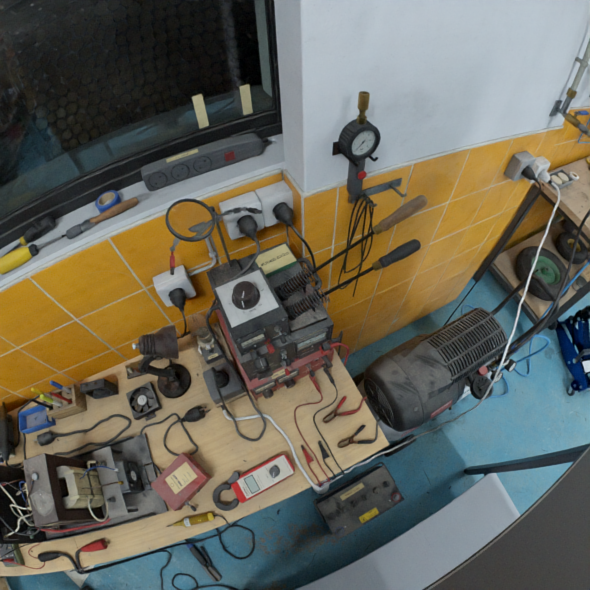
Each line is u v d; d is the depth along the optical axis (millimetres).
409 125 615
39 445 759
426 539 1065
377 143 547
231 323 575
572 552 312
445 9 410
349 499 1216
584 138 1222
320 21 375
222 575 1176
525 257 1703
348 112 531
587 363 1473
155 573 1161
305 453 762
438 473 1397
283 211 699
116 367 895
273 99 672
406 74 506
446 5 404
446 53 492
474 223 1138
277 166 689
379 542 1246
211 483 732
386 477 1256
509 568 400
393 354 1041
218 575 1153
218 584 1152
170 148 650
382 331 1673
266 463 733
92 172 605
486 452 1427
